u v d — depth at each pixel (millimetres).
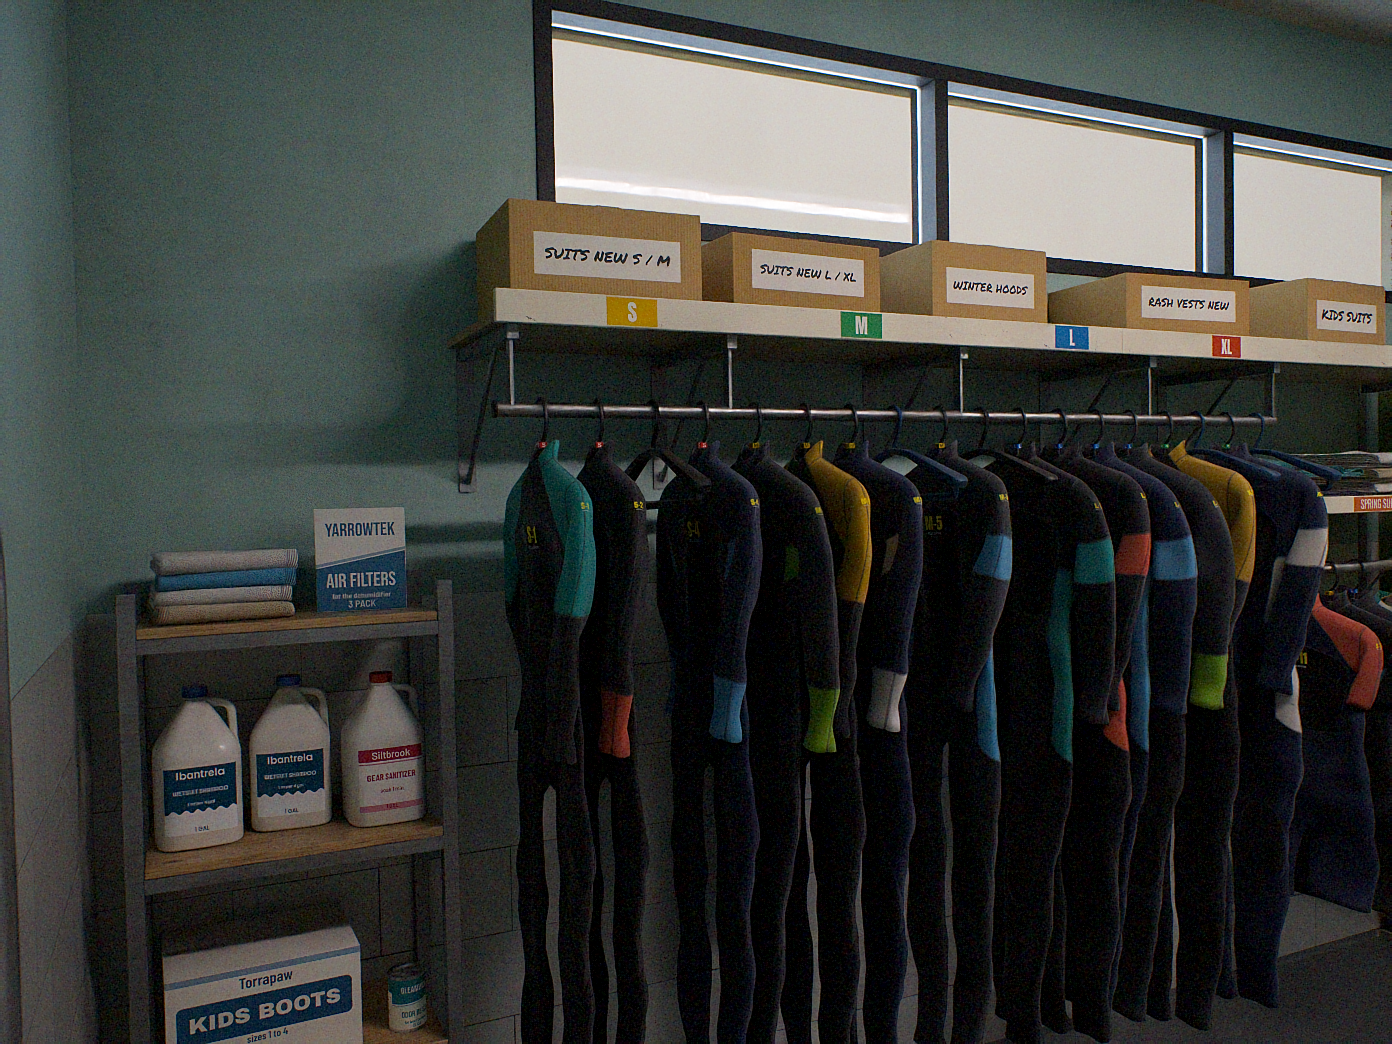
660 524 2476
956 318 2526
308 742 2105
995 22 3097
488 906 2515
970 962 2550
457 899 2120
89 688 2161
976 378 3092
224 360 2255
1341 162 3866
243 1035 1995
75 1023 1740
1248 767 2967
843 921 2322
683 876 2381
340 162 2345
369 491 2384
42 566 1520
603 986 2208
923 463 2396
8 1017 989
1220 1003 3362
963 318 2535
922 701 2655
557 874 2585
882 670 2302
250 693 2288
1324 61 3702
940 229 3021
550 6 2532
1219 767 2747
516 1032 2549
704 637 2310
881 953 2435
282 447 2306
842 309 2496
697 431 2720
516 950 2545
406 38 2400
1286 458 2939
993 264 2674
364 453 2378
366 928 2398
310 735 2109
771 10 2788
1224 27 3493
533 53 2523
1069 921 2931
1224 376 3180
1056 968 2732
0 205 1256
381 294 2387
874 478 2353
